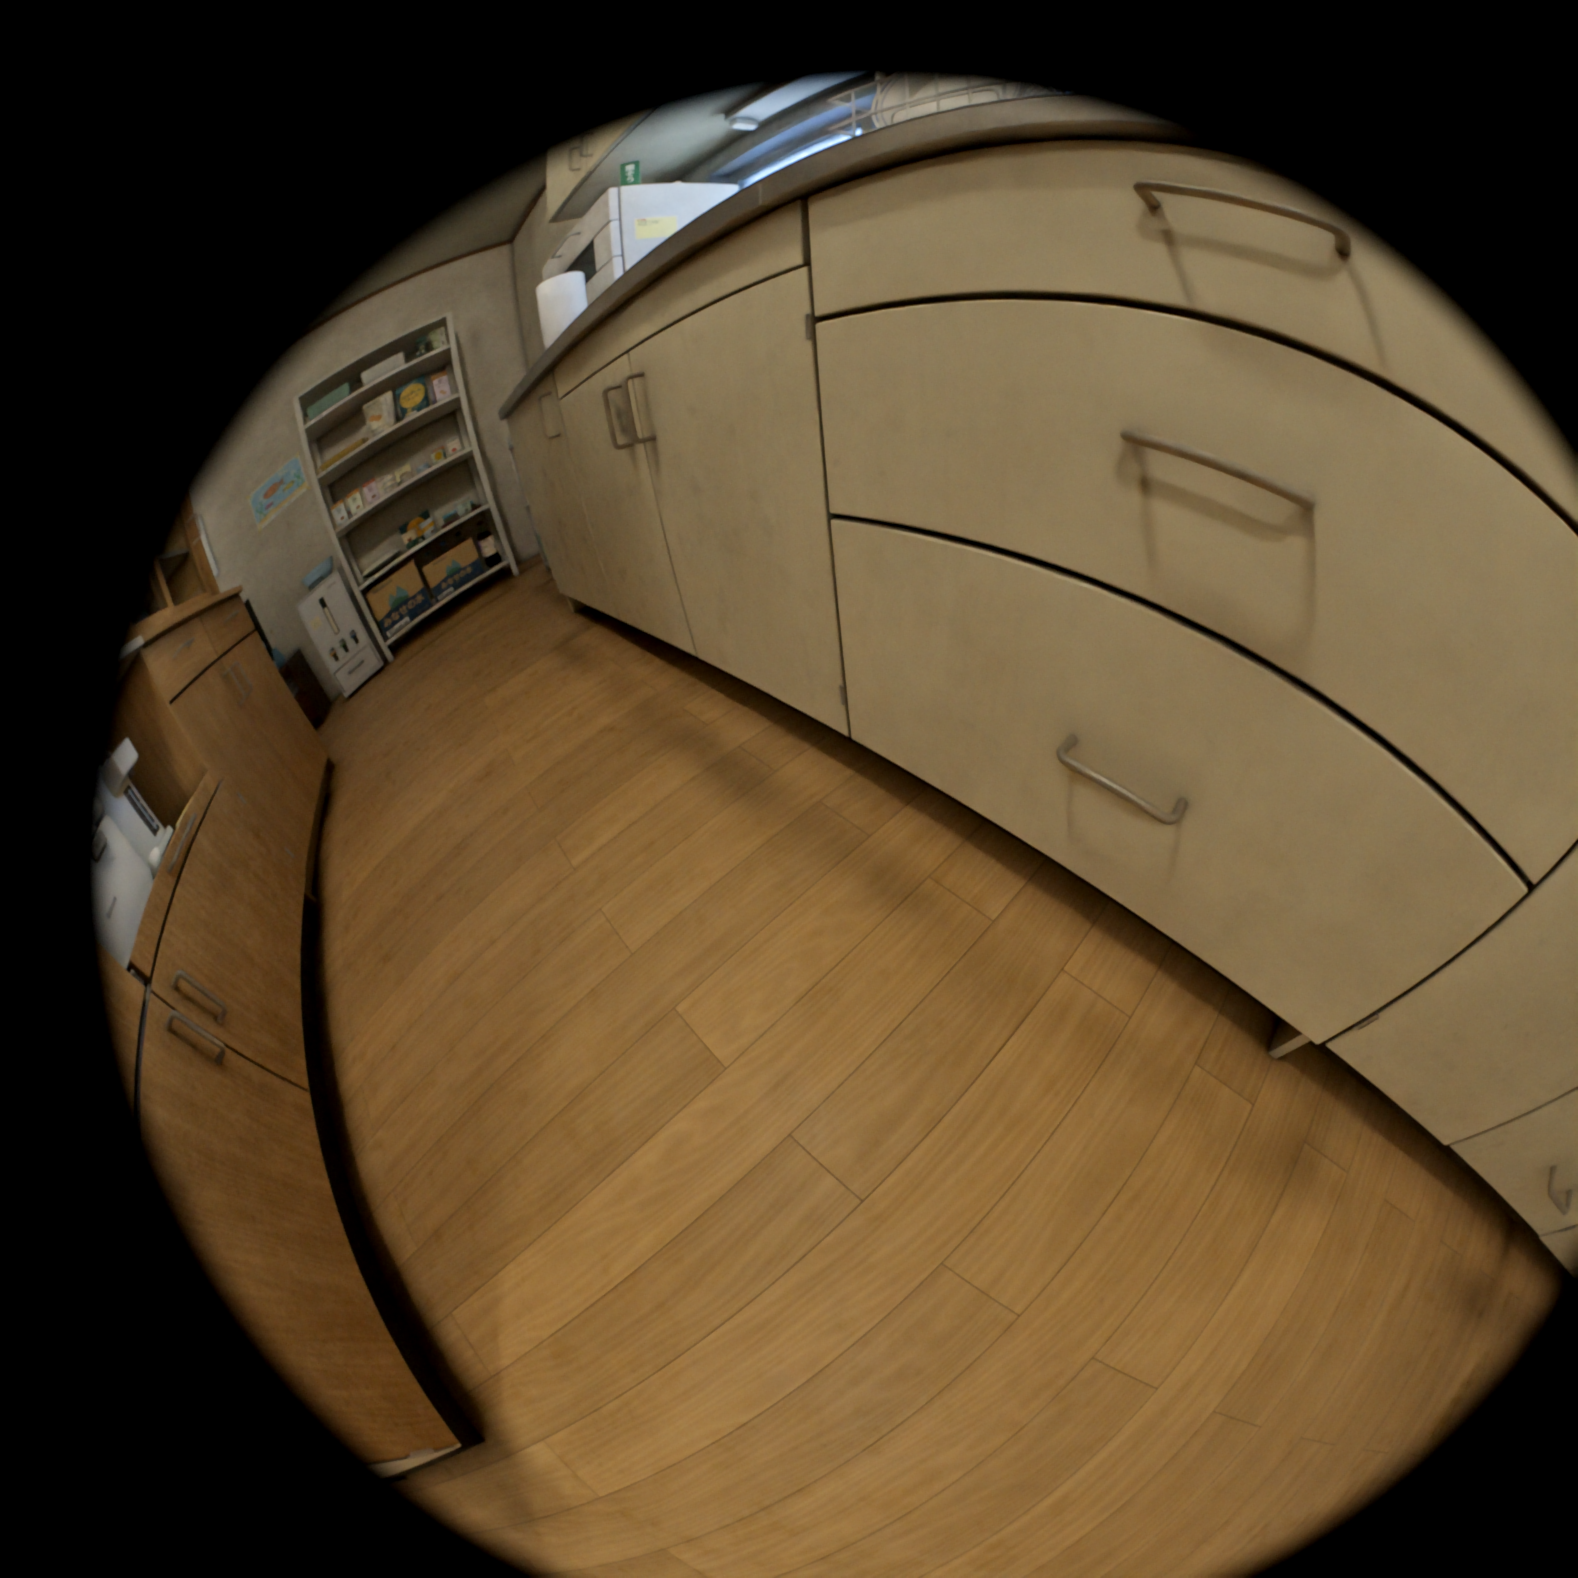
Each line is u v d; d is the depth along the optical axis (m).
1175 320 0.125
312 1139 0.278
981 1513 0.178
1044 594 0.355
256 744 0.499
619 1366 0.290
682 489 0.546
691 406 0.411
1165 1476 0.169
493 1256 0.344
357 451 0.695
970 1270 0.389
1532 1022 0.150
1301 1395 0.187
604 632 1.236
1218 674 0.293
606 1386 0.267
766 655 0.705
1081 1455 0.222
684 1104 0.500
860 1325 0.354
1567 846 0.100
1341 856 0.289
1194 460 0.179
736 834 0.734
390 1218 0.325
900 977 0.595
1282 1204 0.375
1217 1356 0.273
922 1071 0.526
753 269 0.212
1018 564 0.350
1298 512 0.173
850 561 0.467
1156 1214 0.403
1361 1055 0.354
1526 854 0.138
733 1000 0.579
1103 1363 0.301
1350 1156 0.386
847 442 0.352
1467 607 0.114
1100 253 0.107
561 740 0.916
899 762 0.658
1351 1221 0.329
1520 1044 0.165
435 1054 0.502
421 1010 0.542
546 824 0.767
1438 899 0.224
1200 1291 0.334
